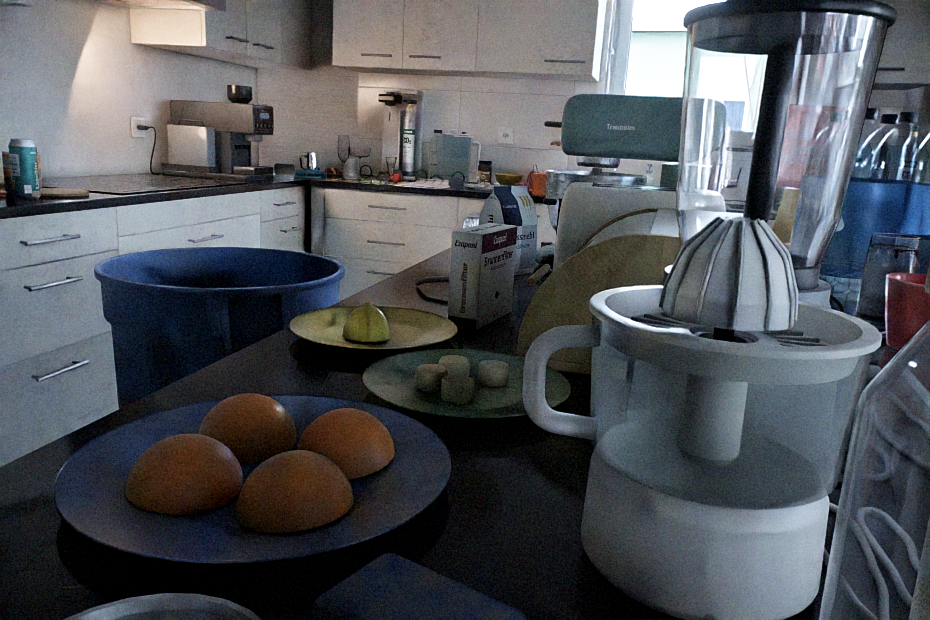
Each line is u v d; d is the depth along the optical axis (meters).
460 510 0.521
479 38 3.559
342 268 2.034
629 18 3.828
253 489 0.472
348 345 0.862
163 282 2.183
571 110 1.450
